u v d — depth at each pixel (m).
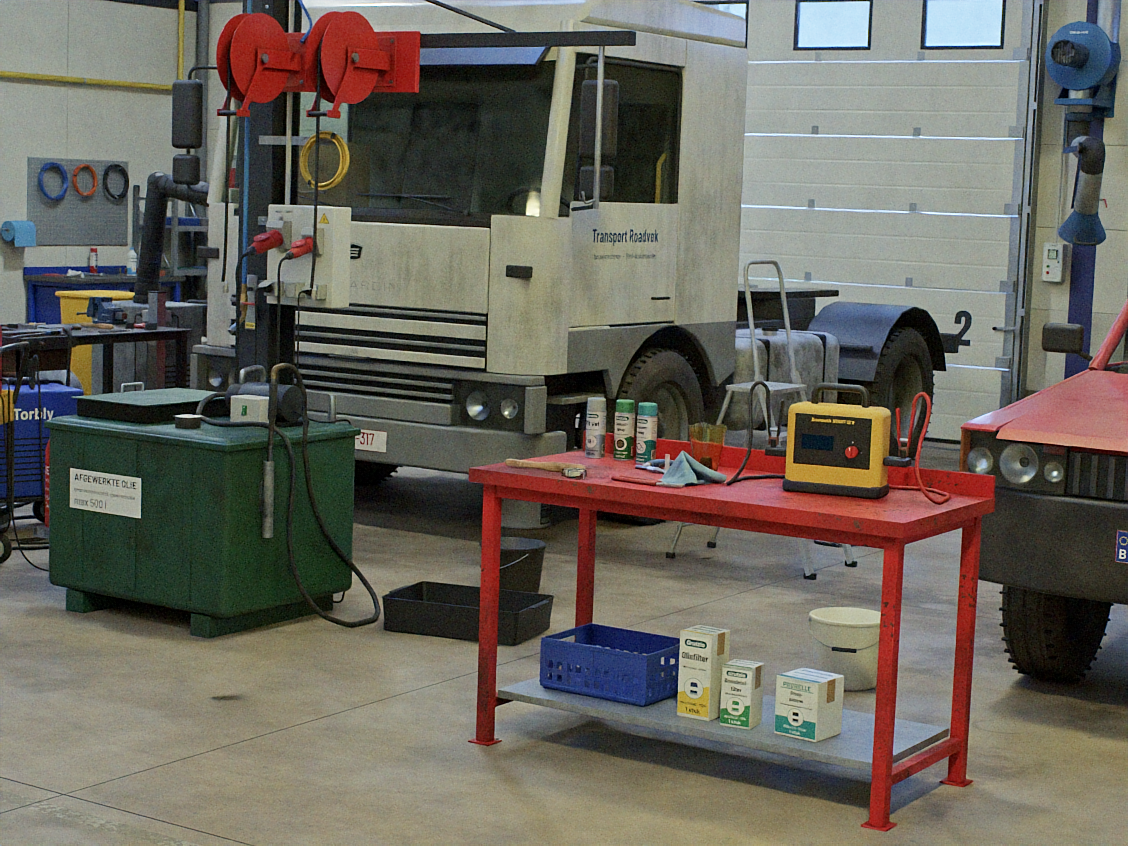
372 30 9.078
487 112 12.572
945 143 15.374
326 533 8.423
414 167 12.321
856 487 6.235
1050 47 14.549
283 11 9.858
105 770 6.251
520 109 12.438
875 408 6.249
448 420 10.403
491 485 6.611
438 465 10.449
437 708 7.139
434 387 10.488
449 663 7.819
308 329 10.879
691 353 11.588
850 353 13.550
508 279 10.162
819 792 6.288
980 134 15.218
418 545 10.355
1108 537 6.967
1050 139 14.991
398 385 10.615
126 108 18.773
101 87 18.493
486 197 12.624
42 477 10.227
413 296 10.470
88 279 17.634
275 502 8.194
